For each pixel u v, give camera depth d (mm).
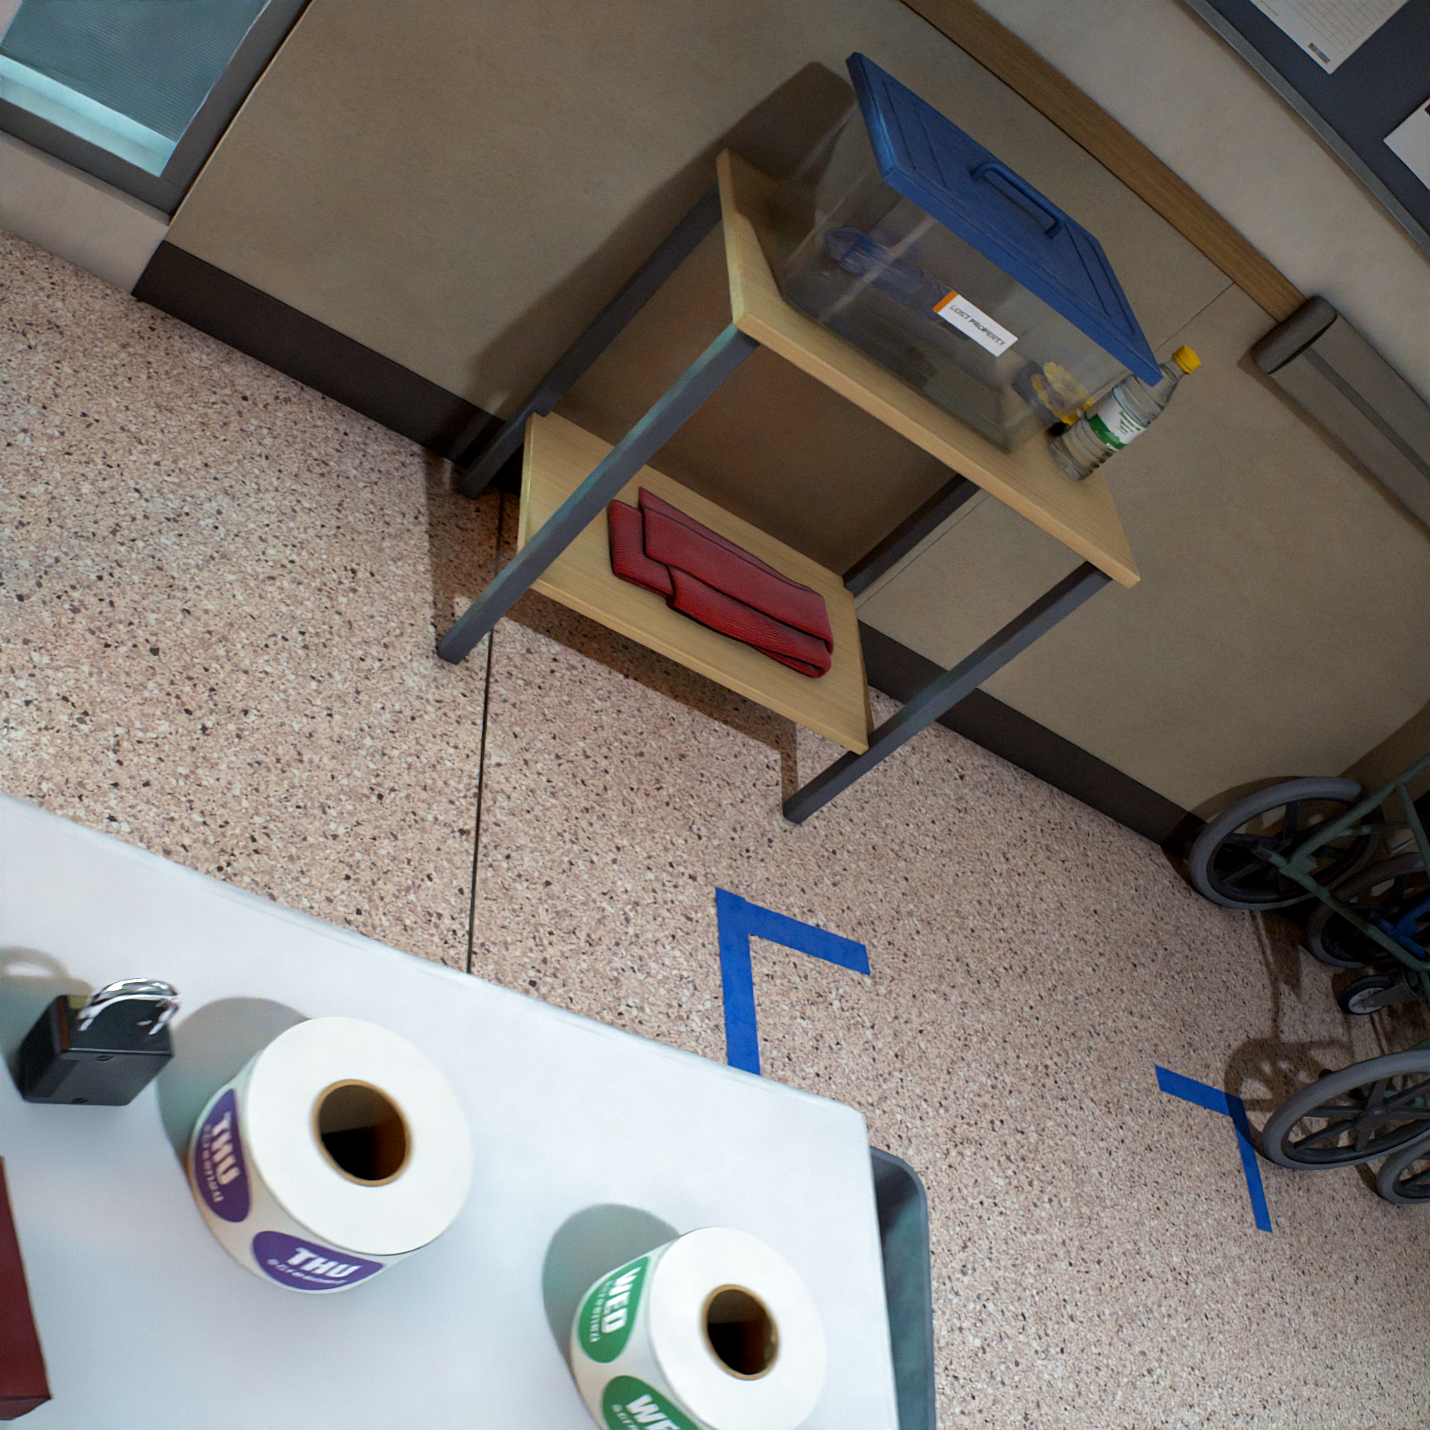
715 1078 677
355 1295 499
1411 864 2824
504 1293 539
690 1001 1788
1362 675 2524
